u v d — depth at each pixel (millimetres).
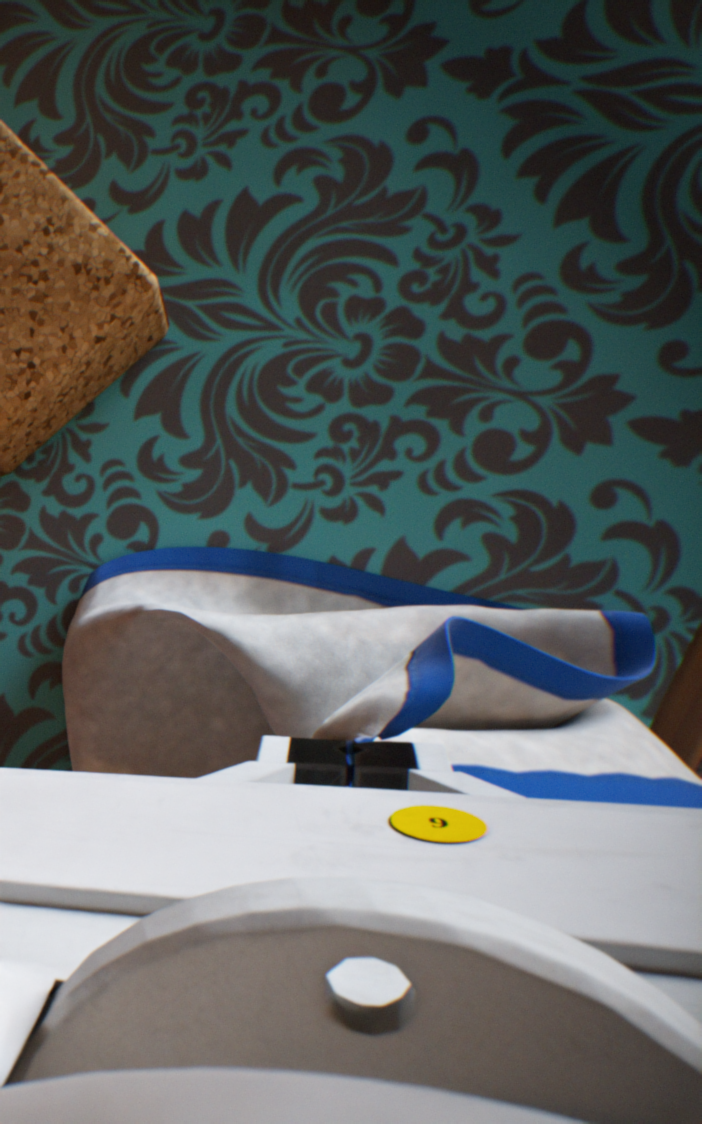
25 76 317
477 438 260
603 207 261
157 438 284
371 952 75
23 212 275
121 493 284
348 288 276
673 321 252
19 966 95
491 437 259
